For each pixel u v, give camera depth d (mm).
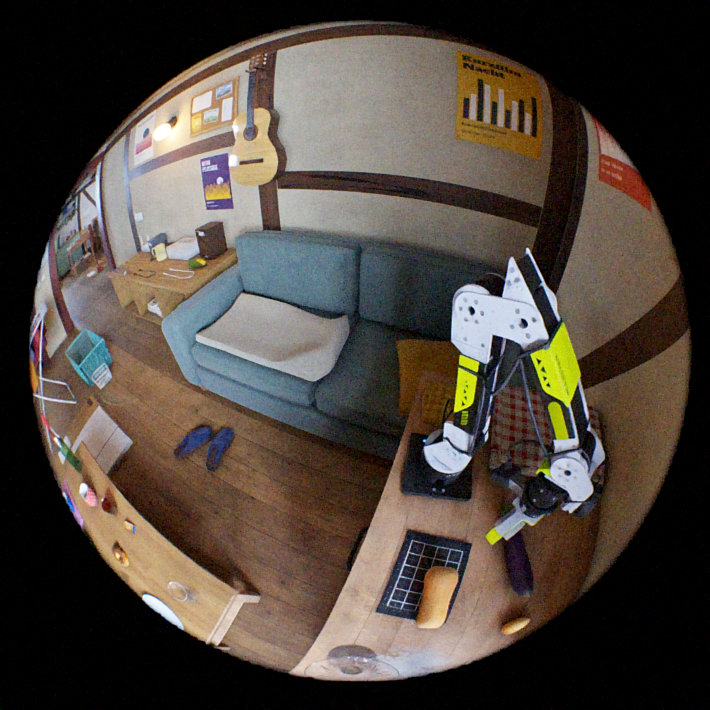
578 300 926
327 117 1159
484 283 304
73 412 1420
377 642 293
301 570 998
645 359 431
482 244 1353
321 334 1410
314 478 1355
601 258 731
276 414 1421
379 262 1299
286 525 1160
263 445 1479
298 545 1090
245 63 915
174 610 424
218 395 1717
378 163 1266
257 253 1496
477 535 454
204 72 927
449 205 1289
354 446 1340
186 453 1369
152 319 1959
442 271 1215
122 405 1572
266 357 1254
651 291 411
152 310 2015
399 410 1071
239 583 903
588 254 846
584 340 829
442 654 247
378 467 1411
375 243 1504
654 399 358
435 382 742
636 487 315
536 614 267
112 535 572
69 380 1658
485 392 366
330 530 1157
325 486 1325
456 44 602
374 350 1401
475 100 869
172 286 1546
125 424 1462
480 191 1180
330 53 849
